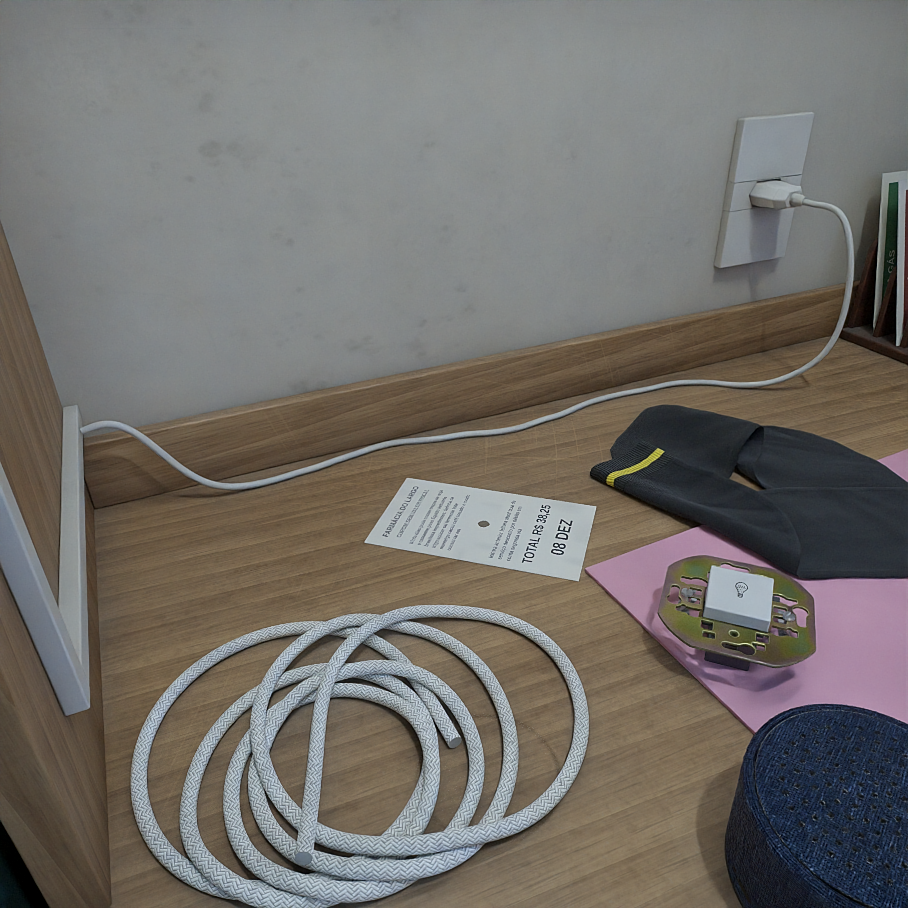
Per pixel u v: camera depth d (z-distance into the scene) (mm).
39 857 245
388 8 442
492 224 537
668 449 543
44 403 402
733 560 430
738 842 263
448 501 494
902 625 382
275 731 329
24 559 236
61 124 401
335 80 448
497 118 502
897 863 227
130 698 356
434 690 343
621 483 495
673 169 580
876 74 620
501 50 481
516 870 279
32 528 295
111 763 324
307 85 443
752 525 442
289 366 522
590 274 593
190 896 273
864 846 232
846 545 435
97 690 347
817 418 584
